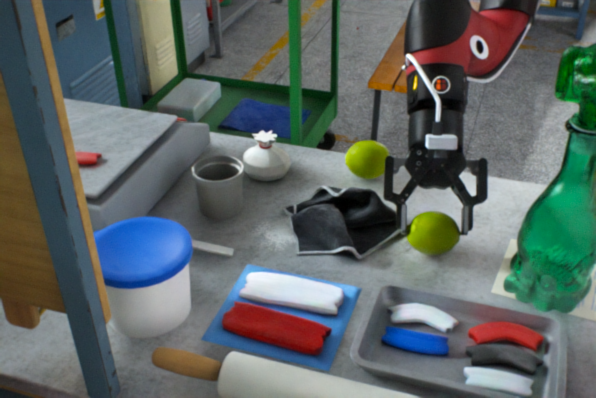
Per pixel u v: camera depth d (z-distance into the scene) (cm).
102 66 249.9
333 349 83.2
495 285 92.2
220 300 90.4
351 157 111.1
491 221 103.9
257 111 264.3
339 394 70.3
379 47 366.8
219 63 351.9
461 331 84.9
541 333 84.1
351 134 290.7
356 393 70.2
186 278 84.9
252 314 86.4
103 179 94.9
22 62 54.4
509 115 303.1
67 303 69.5
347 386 71.0
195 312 88.7
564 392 74.1
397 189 111.2
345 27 390.9
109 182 94.6
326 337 84.8
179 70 285.2
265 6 420.7
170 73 315.4
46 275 71.4
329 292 89.3
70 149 61.4
